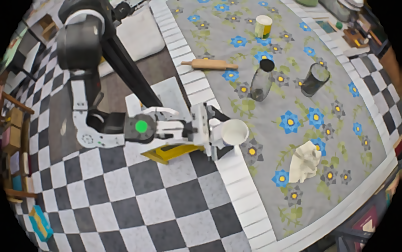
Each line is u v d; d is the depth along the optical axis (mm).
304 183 578
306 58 752
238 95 723
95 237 1210
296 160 609
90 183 1390
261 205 576
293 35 808
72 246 1173
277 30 827
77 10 282
